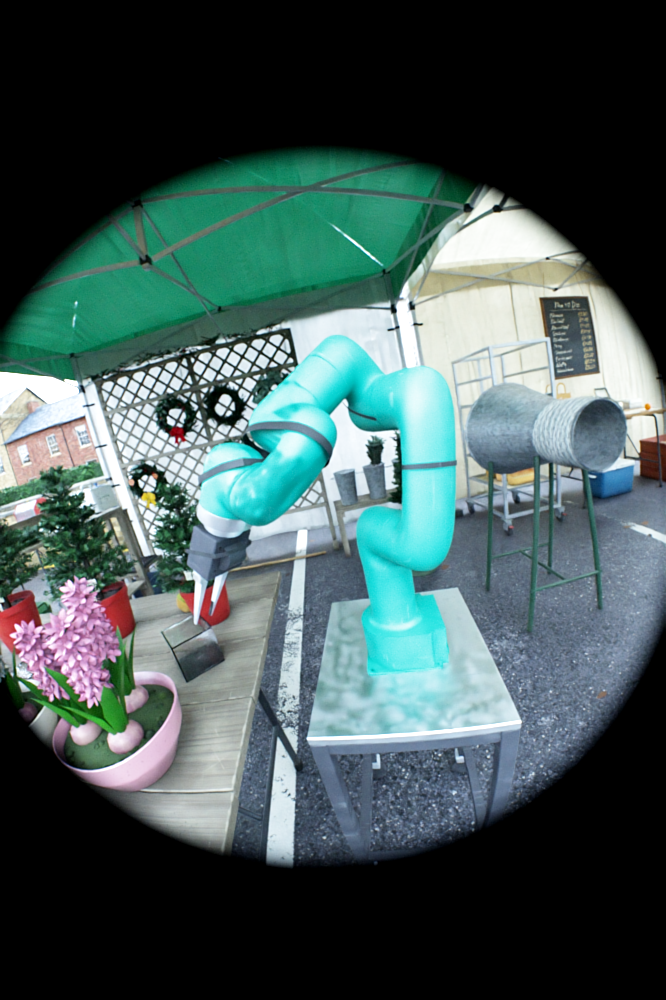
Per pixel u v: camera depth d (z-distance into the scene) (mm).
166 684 427
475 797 645
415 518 391
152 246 1858
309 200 1788
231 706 457
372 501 2607
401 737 415
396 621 526
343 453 2942
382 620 537
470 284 2576
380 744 426
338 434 2897
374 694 495
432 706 447
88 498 2300
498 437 1390
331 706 489
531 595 1344
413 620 533
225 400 2818
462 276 2574
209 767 360
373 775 928
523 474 2392
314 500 3060
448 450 383
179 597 766
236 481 362
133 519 3067
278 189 1164
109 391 2760
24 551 1336
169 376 2742
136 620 782
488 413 1441
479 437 1499
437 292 2609
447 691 466
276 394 404
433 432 371
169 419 2850
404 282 2229
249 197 1716
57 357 2433
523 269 2550
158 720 363
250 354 2715
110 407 2669
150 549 3019
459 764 870
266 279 2408
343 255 2335
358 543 525
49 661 312
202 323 2633
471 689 458
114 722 313
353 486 2608
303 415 374
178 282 1644
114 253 1830
